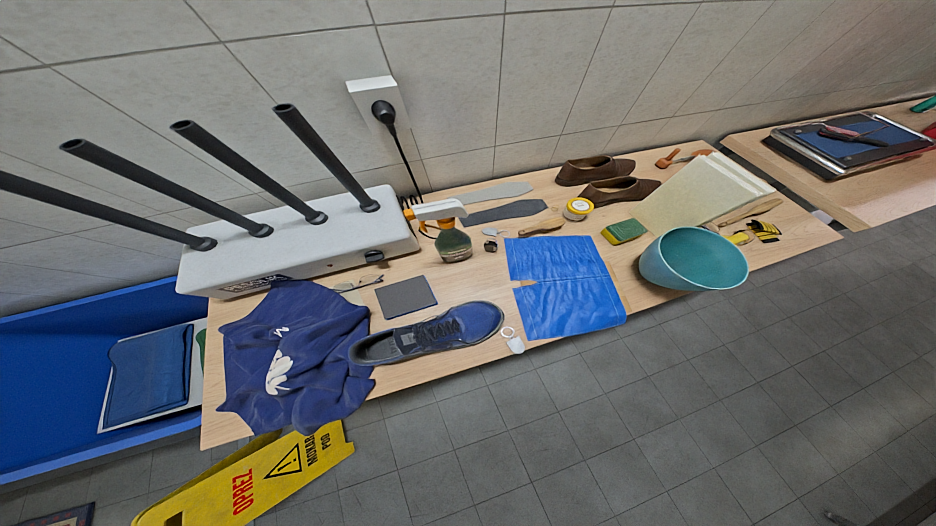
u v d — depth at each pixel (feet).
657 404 3.602
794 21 1.385
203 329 2.409
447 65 1.106
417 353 1.197
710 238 1.405
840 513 2.934
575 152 2.103
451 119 1.409
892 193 2.100
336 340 1.342
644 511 2.971
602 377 3.797
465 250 1.513
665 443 3.348
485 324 1.300
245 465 2.207
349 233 1.413
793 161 2.307
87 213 0.909
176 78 0.852
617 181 1.942
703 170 1.287
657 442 3.355
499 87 1.294
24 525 2.763
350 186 1.238
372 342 1.304
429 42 0.993
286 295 1.538
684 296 4.502
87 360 2.266
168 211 1.406
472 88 1.256
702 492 3.064
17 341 1.937
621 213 1.919
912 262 4.938
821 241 1.807
